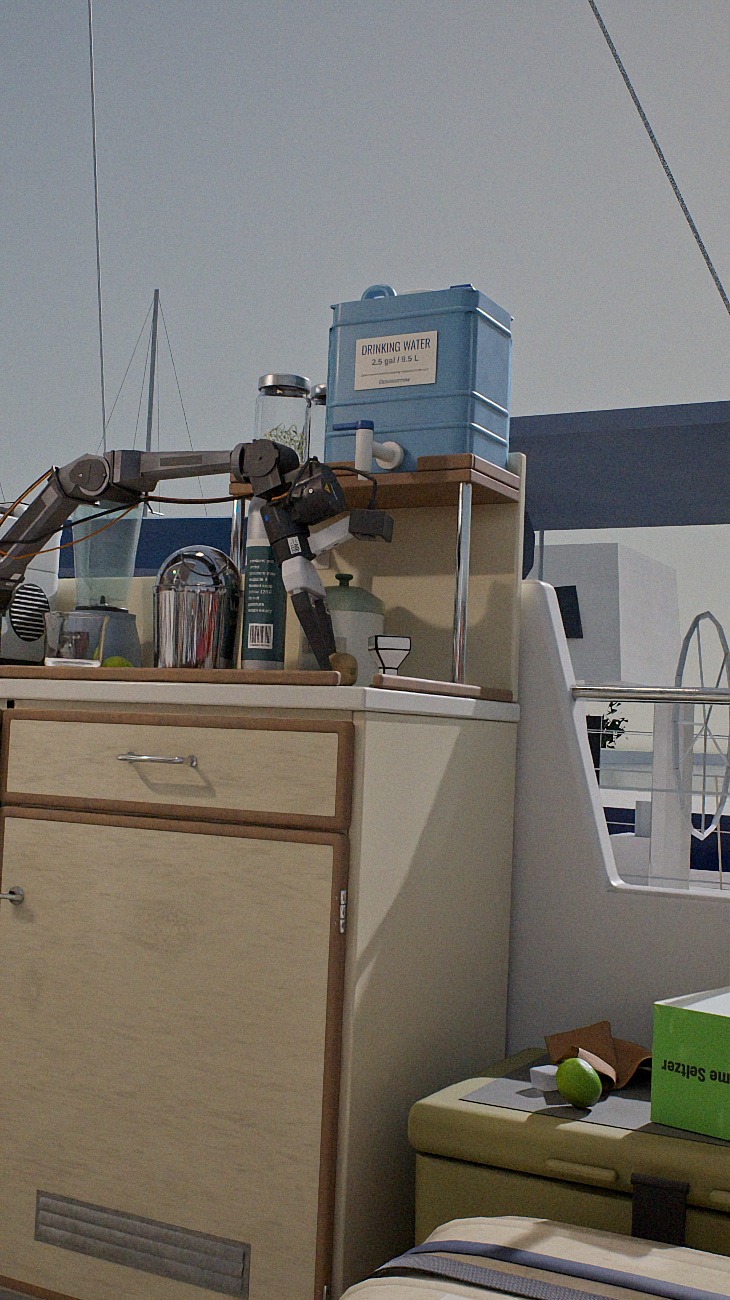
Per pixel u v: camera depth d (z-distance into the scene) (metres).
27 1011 1.816
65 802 1.808
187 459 1.895
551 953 2.016
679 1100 1.509
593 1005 1.980
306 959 1.620
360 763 1.624
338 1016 1.598
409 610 2.118
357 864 1.617
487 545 2.064
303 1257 1.593
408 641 1.819
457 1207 1.547
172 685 1.748
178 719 1.731
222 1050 1.667
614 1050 1.759
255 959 1.654
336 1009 1.596
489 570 2.059
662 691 1.990
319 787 1.629
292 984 1.627
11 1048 1.825
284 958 1.635
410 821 1.733
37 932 1.818
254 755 1.675
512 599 2.038
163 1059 1.707
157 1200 1.696
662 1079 1.525
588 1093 1.563
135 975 1.737
